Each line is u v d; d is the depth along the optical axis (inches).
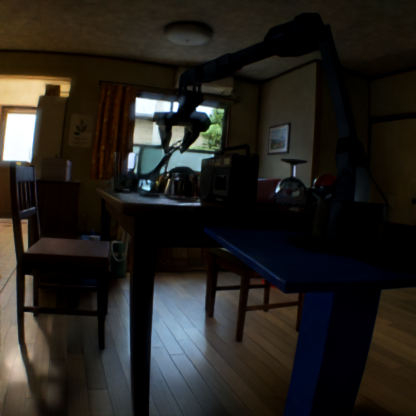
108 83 167.36
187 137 37.40
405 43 113.20
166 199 39.99
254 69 175.70
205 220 33.83
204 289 100.14
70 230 87.58
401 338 67.13
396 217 149.12
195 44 138.40
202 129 32.18
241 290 64.88
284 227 37.30
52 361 49.00
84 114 164.80
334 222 21.07
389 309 87.70
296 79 165.31
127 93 167.25
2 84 189.57
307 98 157.06
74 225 87.87
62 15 113.82
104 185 172.76
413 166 139.99
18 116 199.79
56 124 160.61
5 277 87.54
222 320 76.65
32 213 60.66
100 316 55.69
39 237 64.36
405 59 128.36
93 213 172.05
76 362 50.27
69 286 67.13
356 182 21.03
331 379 21.56
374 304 21.63
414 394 44.05
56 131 161.04
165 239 32.53
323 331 21.50
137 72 172.26
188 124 32.27
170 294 92.62
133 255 31.01
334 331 21.13
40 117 157.00
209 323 74.27
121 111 170.15
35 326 60.66
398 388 46.52
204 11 113.75
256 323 76.03
